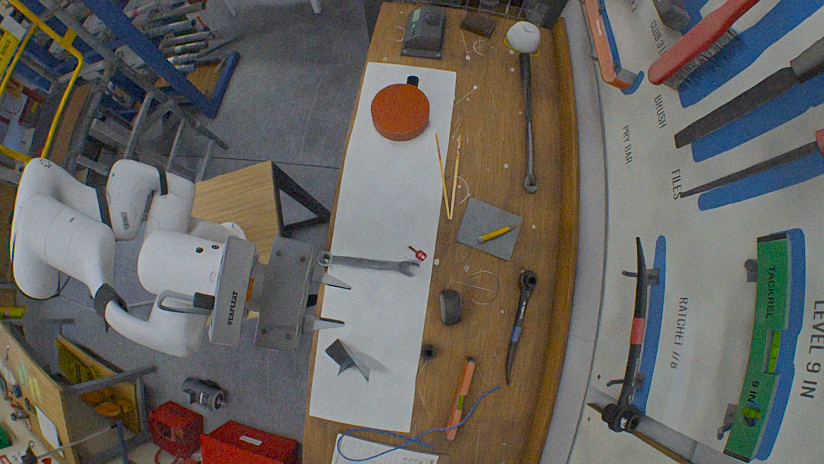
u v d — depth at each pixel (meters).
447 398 0.737
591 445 0.443
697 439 0.223
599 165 0.648
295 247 0.309
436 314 0.769
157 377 1.558
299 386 1.591
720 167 0.275
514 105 0.857
